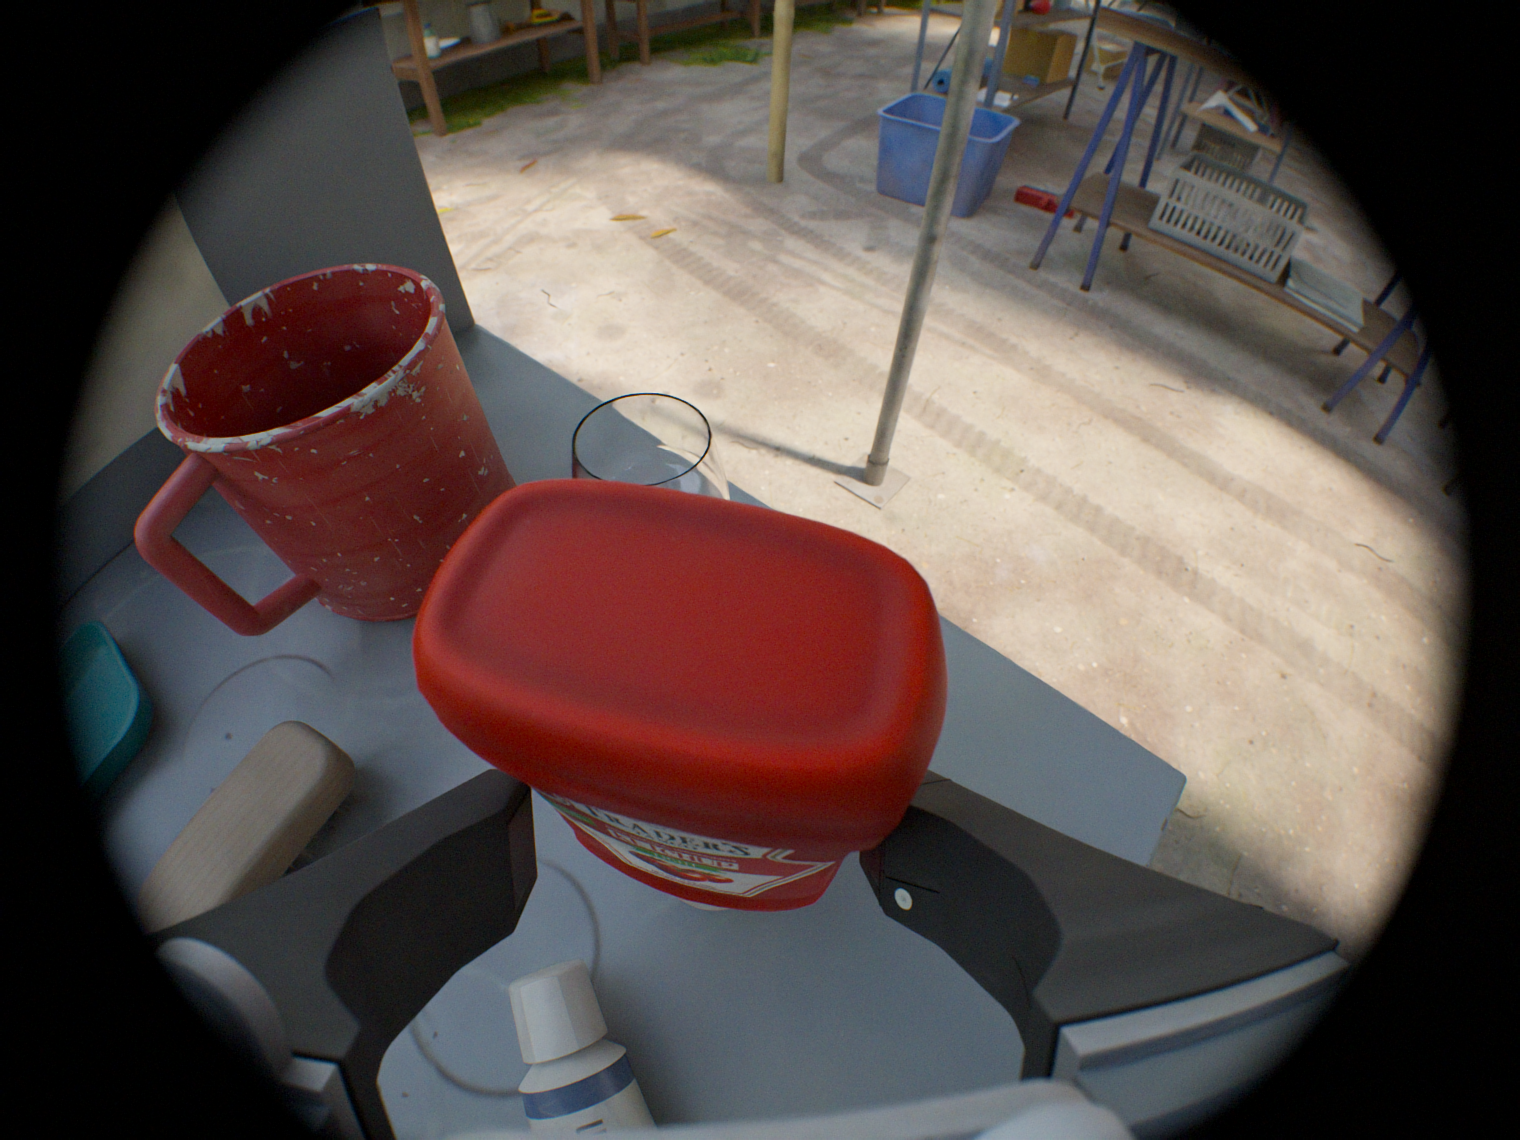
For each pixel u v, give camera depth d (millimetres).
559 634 86
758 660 84
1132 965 65
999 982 92
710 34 3904
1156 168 2744
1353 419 1667
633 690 82
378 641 268
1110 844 226
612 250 2020
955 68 748
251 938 66
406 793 231
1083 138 2909
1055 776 241
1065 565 1308
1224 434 1582
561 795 94
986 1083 181
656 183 2341
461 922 100
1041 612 1239
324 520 213
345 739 242
